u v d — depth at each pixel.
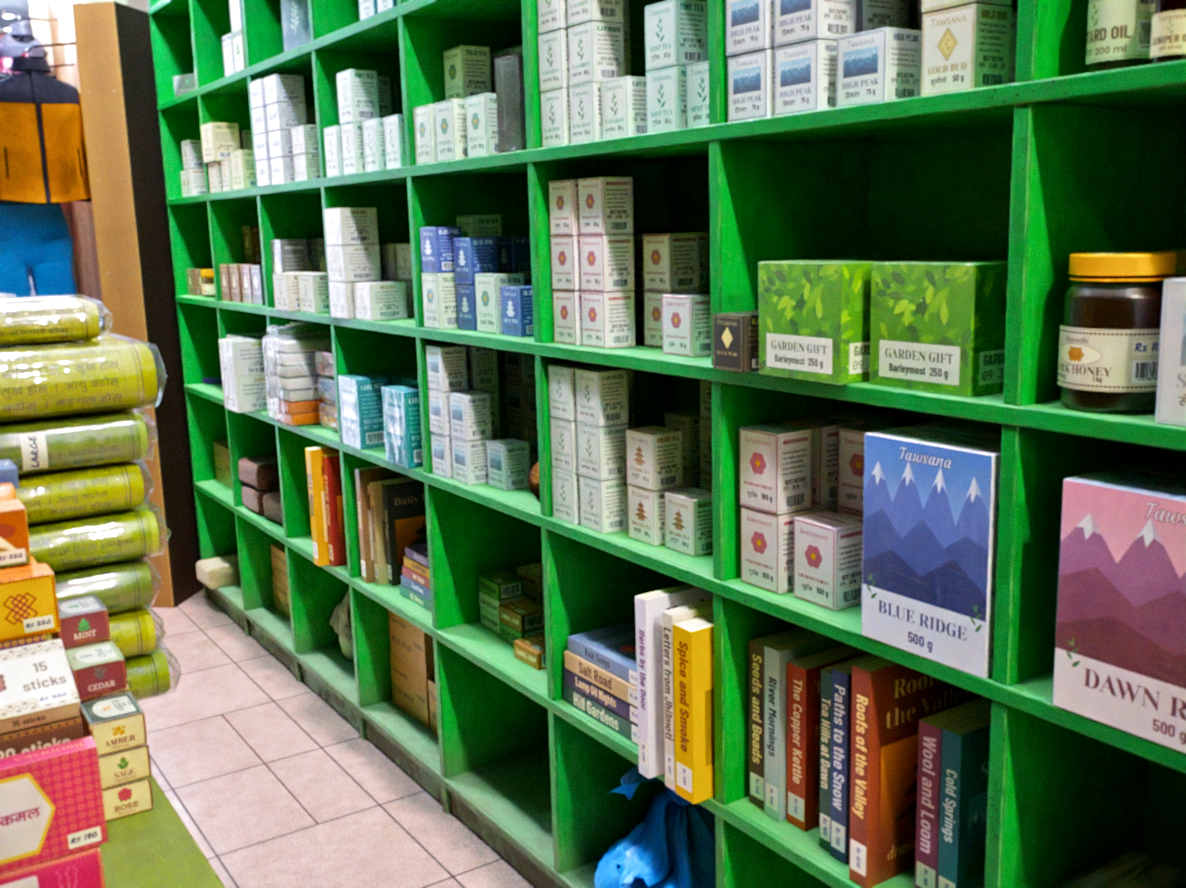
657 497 1.695
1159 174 1.187
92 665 1.020
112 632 1.194
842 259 1.404
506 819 2.208
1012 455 1.124
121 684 1.036
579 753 2.002
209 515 3.823
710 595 1.689
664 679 1.621
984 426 1.299
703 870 1.786
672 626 1.589
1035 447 1.136
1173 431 0.983
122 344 1.193
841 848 1.438
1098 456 1.197
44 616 0.944
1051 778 1.232
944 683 1.407
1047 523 1.164
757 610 1.574
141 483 1.198
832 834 1.449
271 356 2.849
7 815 0.822
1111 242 1.158
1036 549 1.160
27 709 0.846
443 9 2.061
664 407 1.999
